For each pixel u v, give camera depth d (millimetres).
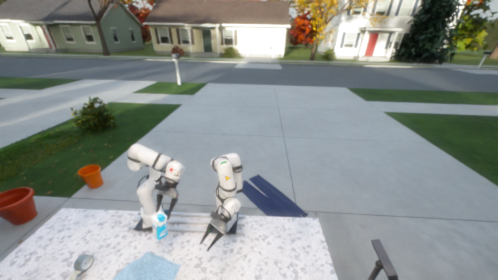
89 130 4477
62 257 1150
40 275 1063
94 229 1317
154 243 1237
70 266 1106
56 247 1202
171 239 1264
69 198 2798
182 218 1409
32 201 2437
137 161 1077
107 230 1312
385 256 633
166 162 1081
